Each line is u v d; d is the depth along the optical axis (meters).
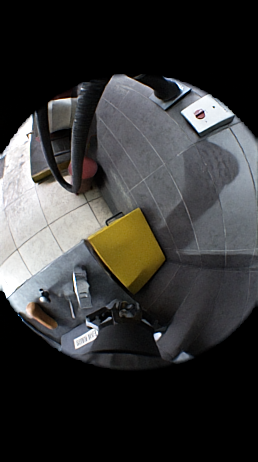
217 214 0.333
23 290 0.097
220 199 0.292
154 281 0.682
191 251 0.570
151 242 0.734
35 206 0.687
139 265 0.643
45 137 0.229
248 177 0.141
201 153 0.254
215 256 0.422
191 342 0.118
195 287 0.421
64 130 0.697
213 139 0.176
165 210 0.584
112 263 0.541
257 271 0.147
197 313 0.256
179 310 0.338
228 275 0.313
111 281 0.288
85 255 0.259
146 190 0.614
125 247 0.606
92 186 1.094
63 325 0.134
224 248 0.355
